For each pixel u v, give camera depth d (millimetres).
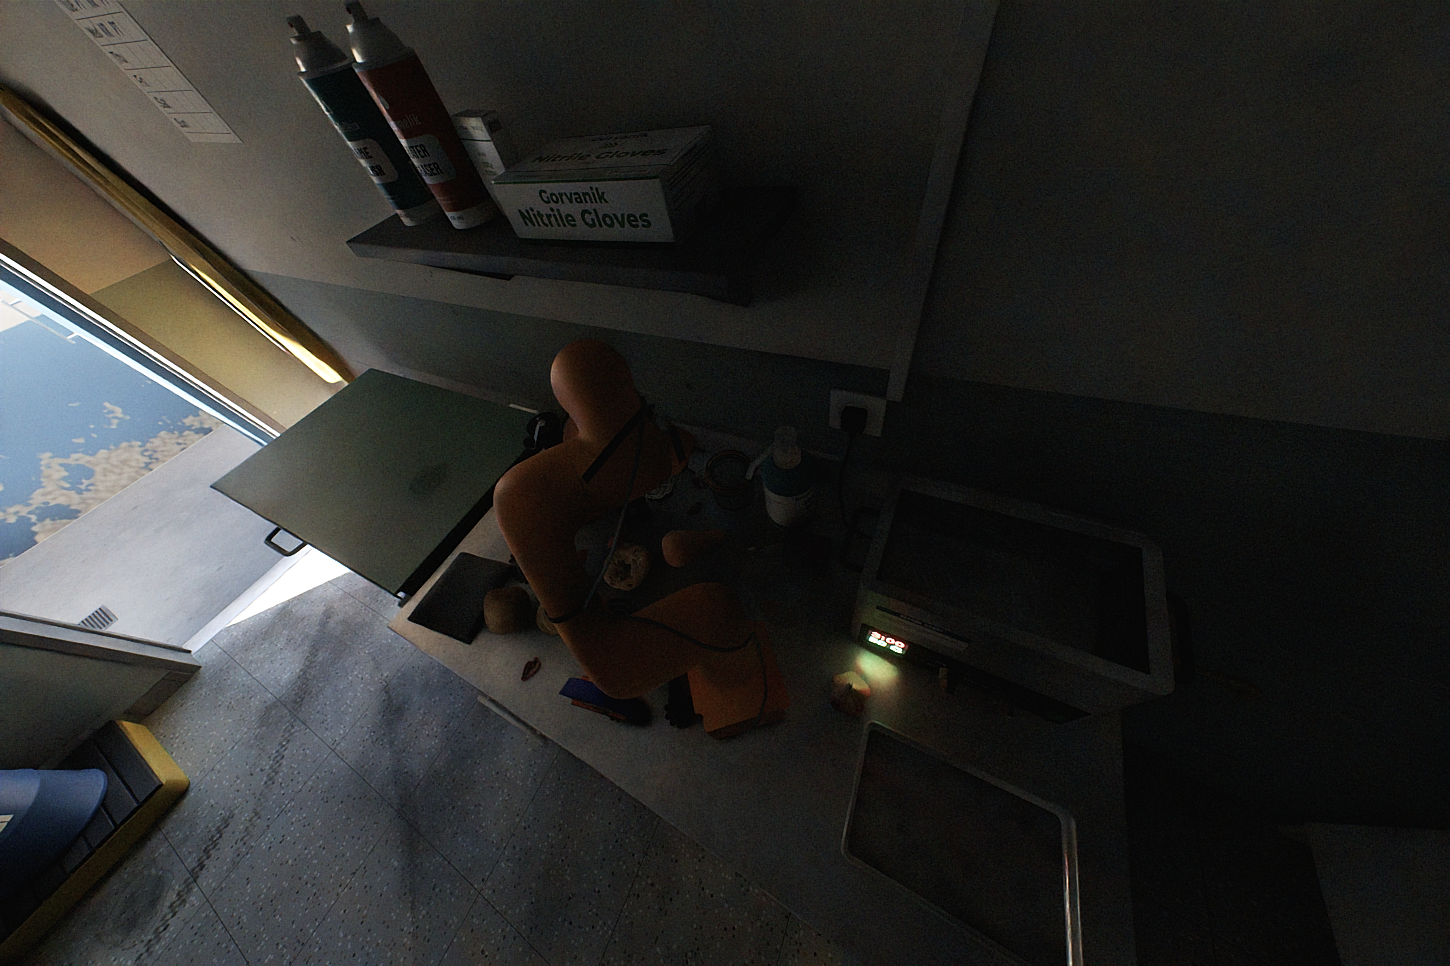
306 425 1284
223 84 772
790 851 534
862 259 499
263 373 1840
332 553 953
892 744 574
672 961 1116
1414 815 858
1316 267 360
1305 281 368
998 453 624
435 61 556
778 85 414
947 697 598
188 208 1223
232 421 1937
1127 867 483
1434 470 432
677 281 410
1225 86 313
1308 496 494
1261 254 366
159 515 2624
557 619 400
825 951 1078
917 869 503
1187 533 593
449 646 784
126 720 1784
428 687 1666
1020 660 463
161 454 2937
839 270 521
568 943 1172
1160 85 323
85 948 1396
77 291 1445
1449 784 754
